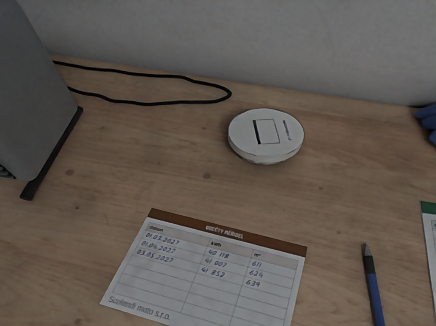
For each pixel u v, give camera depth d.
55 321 0.386
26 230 0.453
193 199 0.482
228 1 0.507
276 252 0.434
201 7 0.526
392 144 0.543
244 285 0.409
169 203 0.478
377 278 0.415
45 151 0.469
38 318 0.387
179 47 0.607
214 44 0.584
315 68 0.580
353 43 0.521
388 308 0.394
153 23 0.573
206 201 0.480
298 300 0.400
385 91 0.590
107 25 0.600
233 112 0.586
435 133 0.530
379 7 0.464
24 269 0.421
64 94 0.494
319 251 0.436
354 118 0.577
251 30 0.542
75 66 0.654
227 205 0.476
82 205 0.476
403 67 0.539
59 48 0.681
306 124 0.569
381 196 0.485
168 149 0.536
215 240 0.443
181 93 0.615
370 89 0.593
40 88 0.438
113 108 0.592
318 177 0.505
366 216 0.466
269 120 0.519
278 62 0.587
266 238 0.445
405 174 0.508
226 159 0.525
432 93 0.571
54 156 0.516
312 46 0.543
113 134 0.555
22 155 0.423
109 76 0.643
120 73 0.649
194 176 0.505
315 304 0.397
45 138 0.465
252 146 0.488
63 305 0.396
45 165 0.501
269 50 0.569
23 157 0.426
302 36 0.531
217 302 0.397
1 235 0.449
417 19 0.466
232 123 0.515
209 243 0.441
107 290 0.405
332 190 0.491
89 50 0.666
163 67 0.662
